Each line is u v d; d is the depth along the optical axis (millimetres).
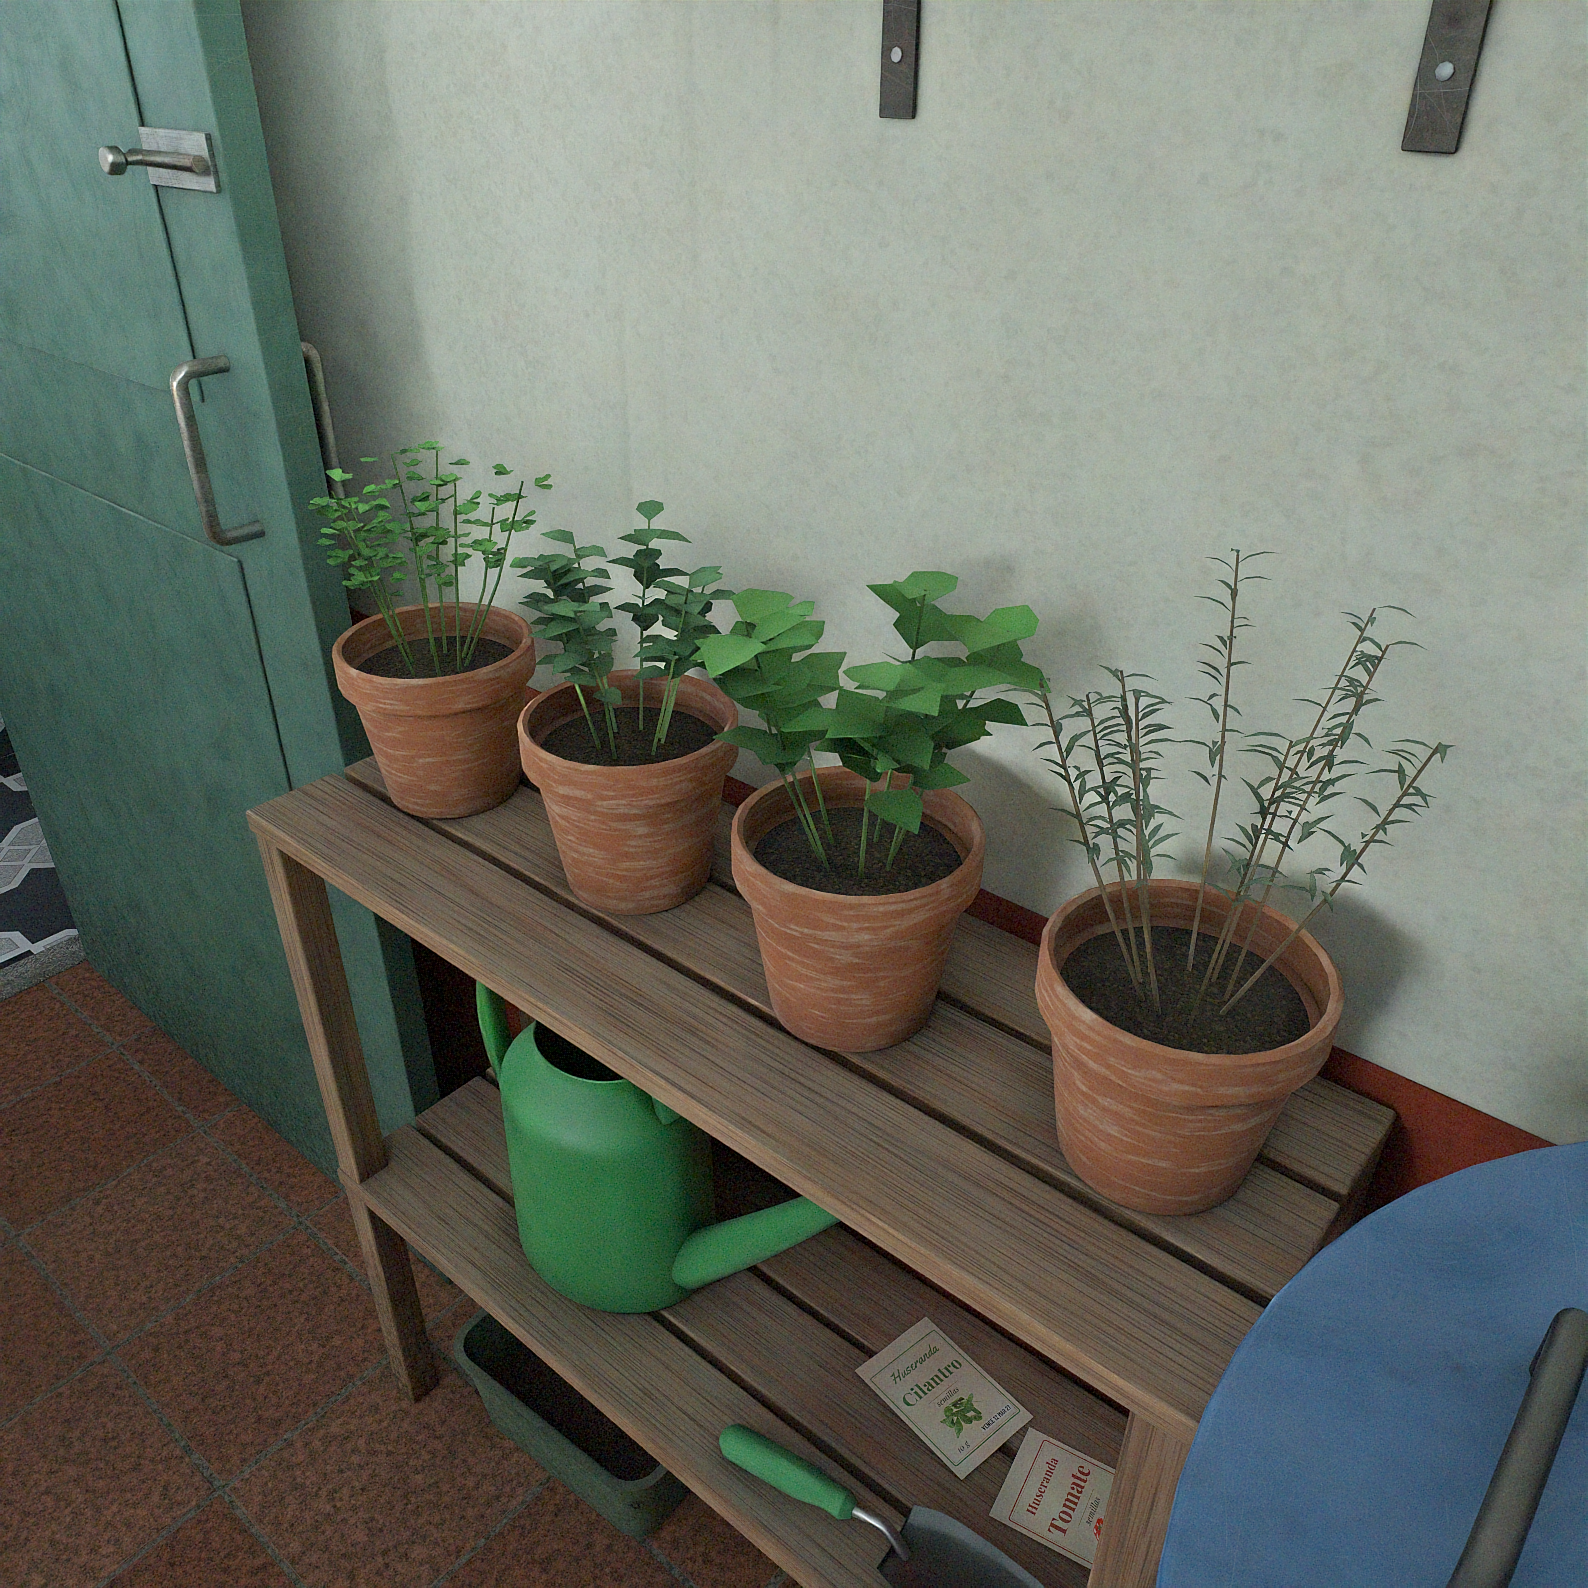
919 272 766
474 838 1024
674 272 891
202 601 1240
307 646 1143
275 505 1079
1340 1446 449
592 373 985
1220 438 688
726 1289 1160
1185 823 799
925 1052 815
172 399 1124
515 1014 1499
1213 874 801
